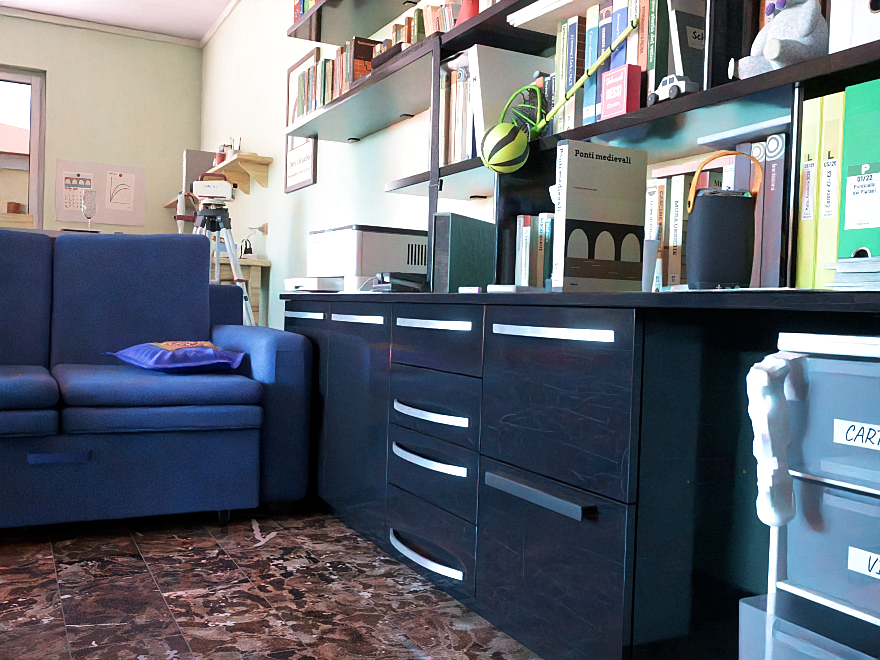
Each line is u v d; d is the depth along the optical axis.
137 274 2.930
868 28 1.230
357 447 2.251
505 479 1.529
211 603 1.791
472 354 1.706
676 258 1.671
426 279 2.446
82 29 6.562
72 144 6.560
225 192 4.255
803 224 1.329
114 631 1.623
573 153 1.379
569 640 1.398
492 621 1.723
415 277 2.179
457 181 2.459
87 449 2.206
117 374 2.365
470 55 2.297
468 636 1.657
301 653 1.550
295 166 4.601
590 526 1.354
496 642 1.632
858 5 1.246
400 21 3.437
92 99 6.614
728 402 1.362
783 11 1.379
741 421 1.377
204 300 3.042
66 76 6.522
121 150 6.726
